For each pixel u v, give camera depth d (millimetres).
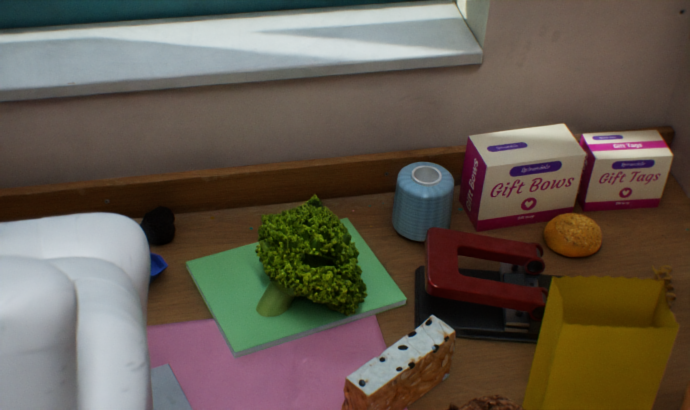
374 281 1380
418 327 1236
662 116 1605
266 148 1490
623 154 1476
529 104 1538
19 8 1433
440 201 1411
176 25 1469
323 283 1250
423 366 1213
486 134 1464
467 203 1495
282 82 1429
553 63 1502
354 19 1501
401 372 1183
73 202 1431
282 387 1251
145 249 963
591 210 1521
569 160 1440
